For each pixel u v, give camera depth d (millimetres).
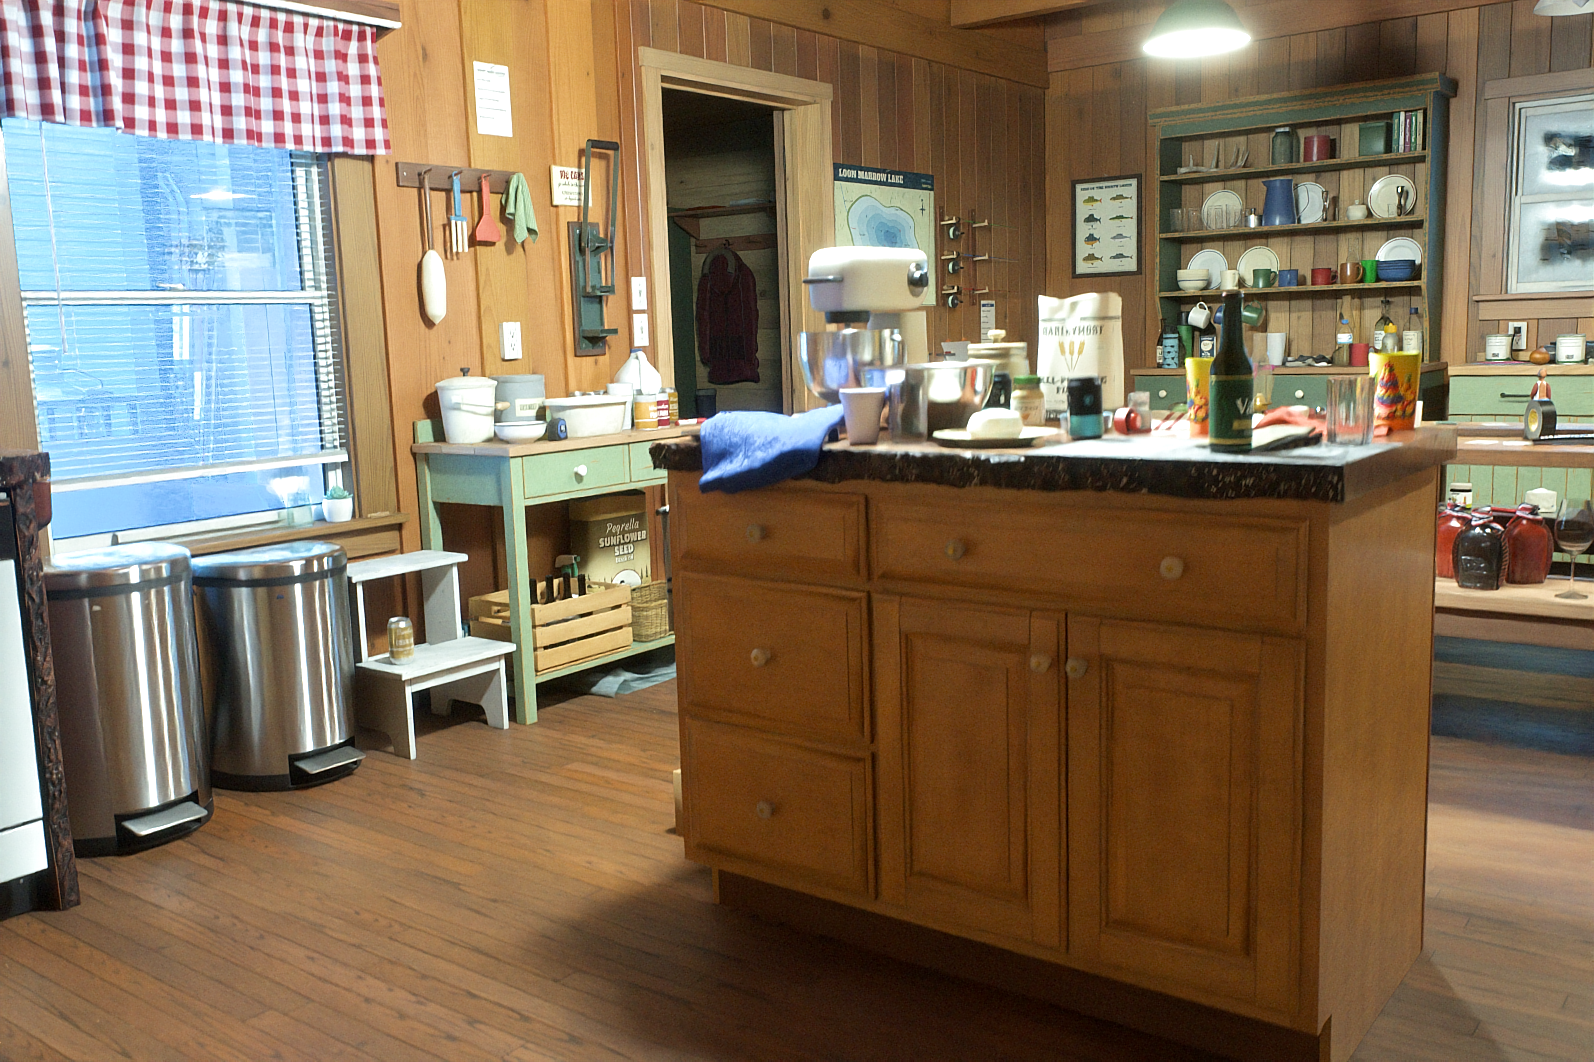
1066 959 2185
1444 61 6067
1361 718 2042
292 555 3517
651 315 4986
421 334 4194
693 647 2561
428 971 2495
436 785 3534
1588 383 5436
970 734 2216
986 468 2129
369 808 3377
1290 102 6189
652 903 2760
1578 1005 2241
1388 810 2201
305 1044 2252
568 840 3118
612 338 4861
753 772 2512
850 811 2386
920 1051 2165
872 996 2347
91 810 3096
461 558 4059
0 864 2703
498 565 4490
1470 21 5985
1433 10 6044
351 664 3665
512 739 3915
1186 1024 2155
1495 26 5930
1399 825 2264
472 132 4300
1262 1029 2079
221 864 3045
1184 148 6802
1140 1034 2194
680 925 2653
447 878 2922
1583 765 3397
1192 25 4185
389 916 2739
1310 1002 1950
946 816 2266
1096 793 2090
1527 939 2479
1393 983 2297
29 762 2729
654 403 4428
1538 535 3353
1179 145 6786
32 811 2739
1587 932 2499
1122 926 2106
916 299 2773
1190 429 2344
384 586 4165
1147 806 2043
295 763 3533
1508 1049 2116
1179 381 6488
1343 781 1986
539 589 4447
